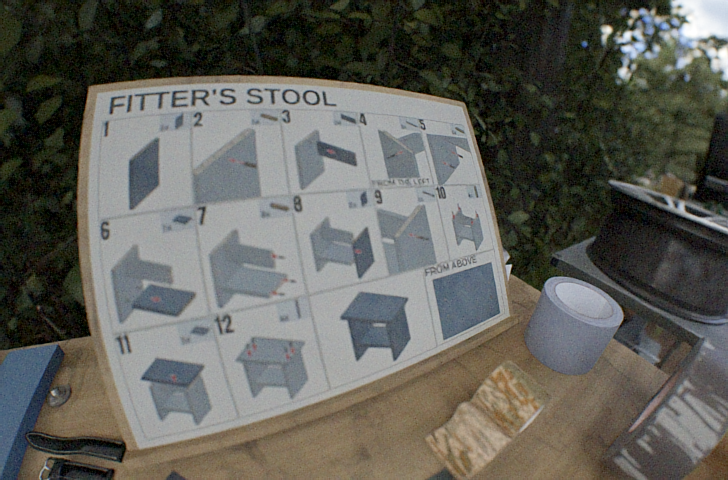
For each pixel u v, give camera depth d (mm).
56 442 116
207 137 195
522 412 181
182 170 183
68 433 130
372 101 279
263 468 164
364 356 236
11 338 377
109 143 153
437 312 281
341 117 258
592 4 908
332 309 229
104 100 151
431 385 257
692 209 645
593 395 236
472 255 316
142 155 167
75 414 147
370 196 261
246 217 204
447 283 292
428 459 186
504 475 170
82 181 141
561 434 199
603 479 152
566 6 1072
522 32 1123
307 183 233
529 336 310
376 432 207
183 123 185
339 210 244
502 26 1158
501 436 177
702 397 97
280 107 228
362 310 241
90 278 140
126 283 153
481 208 336
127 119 161
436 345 275
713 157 949
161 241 170
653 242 513
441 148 317
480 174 345
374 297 249
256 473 159
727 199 755
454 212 311
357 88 272
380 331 247
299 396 203
